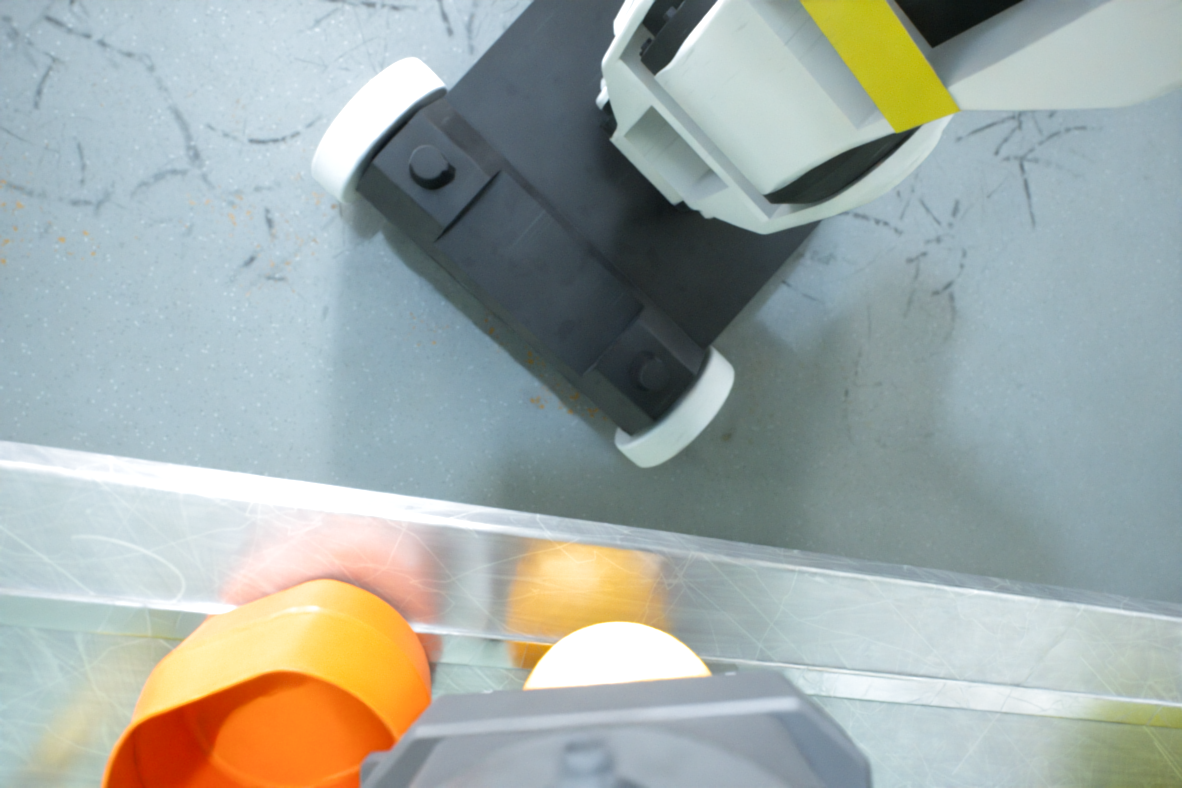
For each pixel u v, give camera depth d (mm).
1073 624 332
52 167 902
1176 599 1374
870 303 1156
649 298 908
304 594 238
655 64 422
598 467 1103
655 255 901
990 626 322
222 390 979
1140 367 1281
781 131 394
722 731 151
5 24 871
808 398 1158
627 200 884
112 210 922
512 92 839
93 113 903
